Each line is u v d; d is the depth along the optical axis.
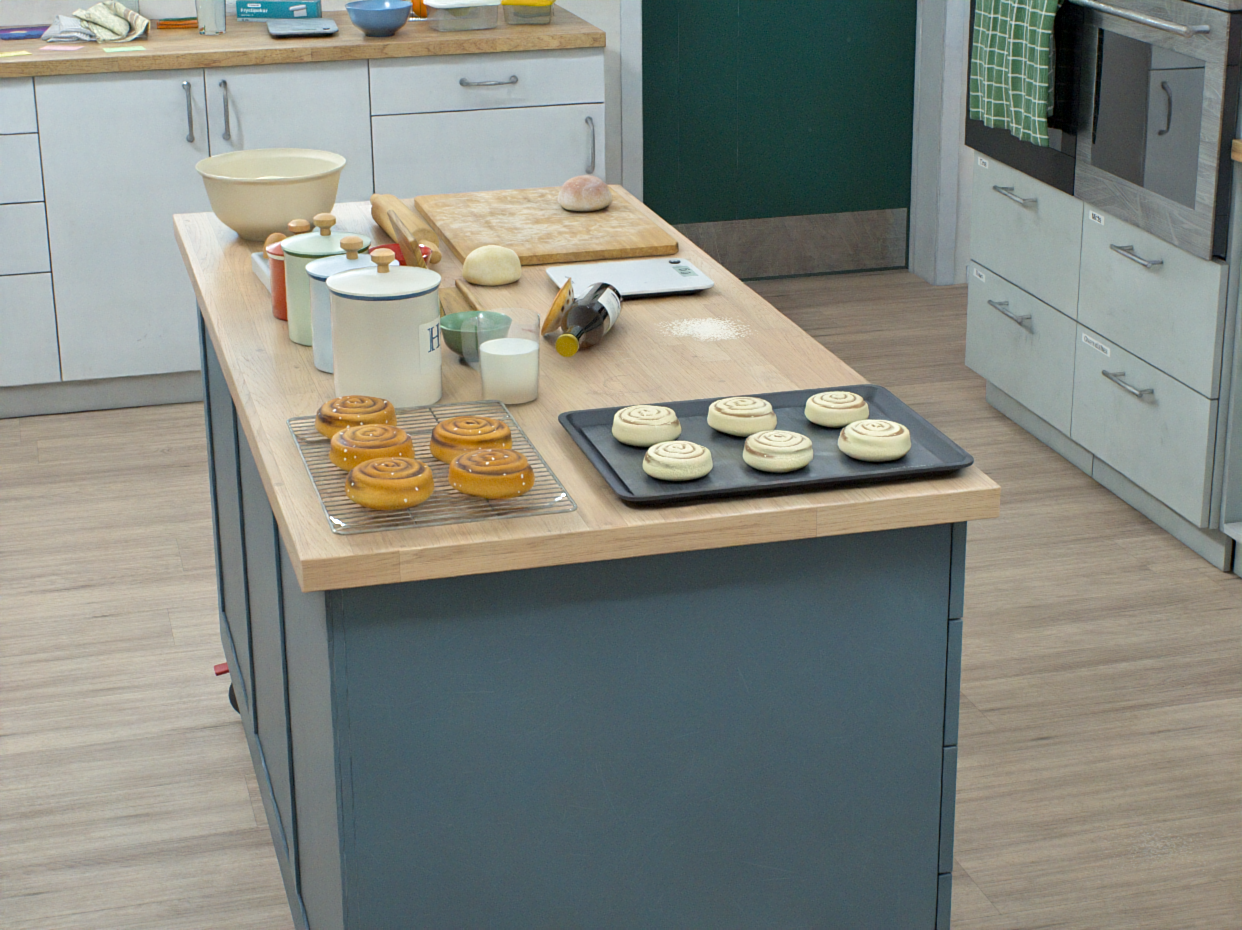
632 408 2.686
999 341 5.491
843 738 2.618
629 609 2.494
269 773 3.384
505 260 3.365
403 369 2.786
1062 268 5.118
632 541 2.436
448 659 2.456
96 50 5.509
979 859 3.557
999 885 3.481
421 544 2.382
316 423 2.653
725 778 2.594
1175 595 4.554
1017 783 3.797
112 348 5.660
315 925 2.906
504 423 2.593
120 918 3.414
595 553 2.429
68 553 4.830
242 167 3.759
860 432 2.596
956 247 6.821
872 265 6.964
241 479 3.377
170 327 5.682
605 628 2.494
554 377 2.937
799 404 2.805
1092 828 3.648
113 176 5.529
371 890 2.520
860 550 2.547
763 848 2.637
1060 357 5.171
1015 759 3.880
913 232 6.933
